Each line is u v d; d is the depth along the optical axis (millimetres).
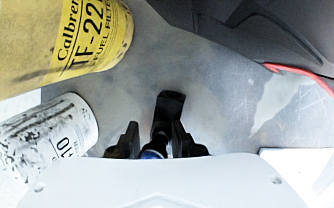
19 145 75
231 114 152
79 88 180
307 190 108
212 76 143
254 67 130
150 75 155
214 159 52
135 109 172
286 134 144
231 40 83
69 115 145
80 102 173
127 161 50
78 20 64
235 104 147
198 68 143
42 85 74
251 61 129
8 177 58
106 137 197
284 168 150
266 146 155
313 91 118
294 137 142
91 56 97
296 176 139
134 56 152
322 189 156
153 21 135
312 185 158
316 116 125
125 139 91
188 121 164
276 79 128
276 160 148
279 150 145
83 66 97
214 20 59
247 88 139
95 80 170
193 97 154
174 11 67
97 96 177
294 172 138
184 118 164
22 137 81
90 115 178
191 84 150
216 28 71
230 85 142
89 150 217
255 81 135
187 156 87
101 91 174
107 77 166
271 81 130
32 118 102
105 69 151
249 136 155
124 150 89
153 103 165
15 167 63
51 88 194
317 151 130
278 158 147
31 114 105
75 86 180
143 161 51
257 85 136
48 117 118
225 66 137
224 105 150
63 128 130
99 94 176
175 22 99
